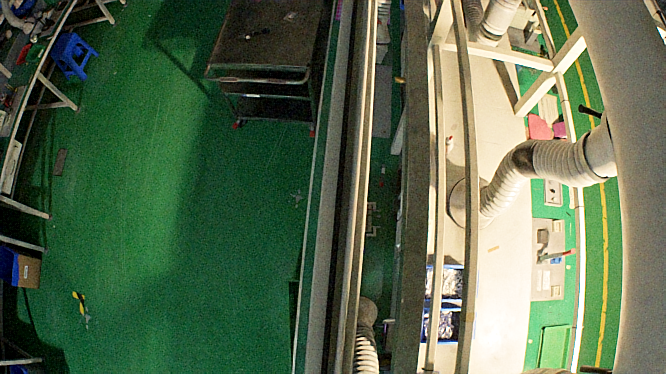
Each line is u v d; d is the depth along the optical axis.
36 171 2.526
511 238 1.080
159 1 3.032
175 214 2.431
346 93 0.452
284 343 2.203
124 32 2.931
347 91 0.452
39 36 2.014
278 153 2.554
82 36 2.965
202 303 2.265
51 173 2.519
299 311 1.506
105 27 2.975
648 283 0.280
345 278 0.390
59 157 2.560
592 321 2.190
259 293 2.292
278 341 2.206
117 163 2.539
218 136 2.592
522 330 0.996
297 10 1.948
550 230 1.583
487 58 1.268
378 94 1.783
